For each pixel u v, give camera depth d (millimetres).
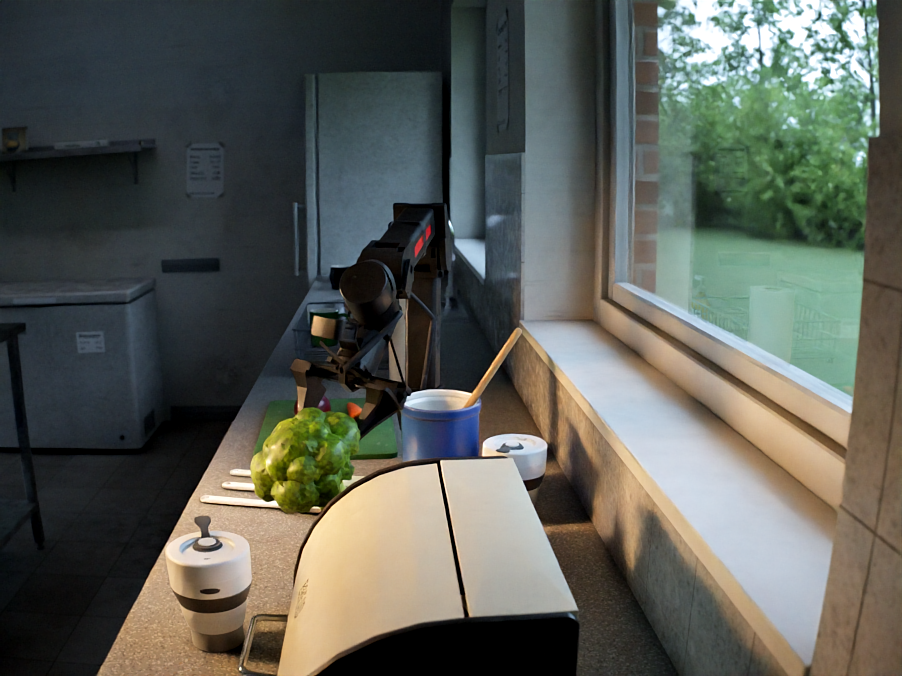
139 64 4455
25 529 3271
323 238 4038
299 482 1011
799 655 573
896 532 458
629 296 1695
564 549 1167
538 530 792
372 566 761
